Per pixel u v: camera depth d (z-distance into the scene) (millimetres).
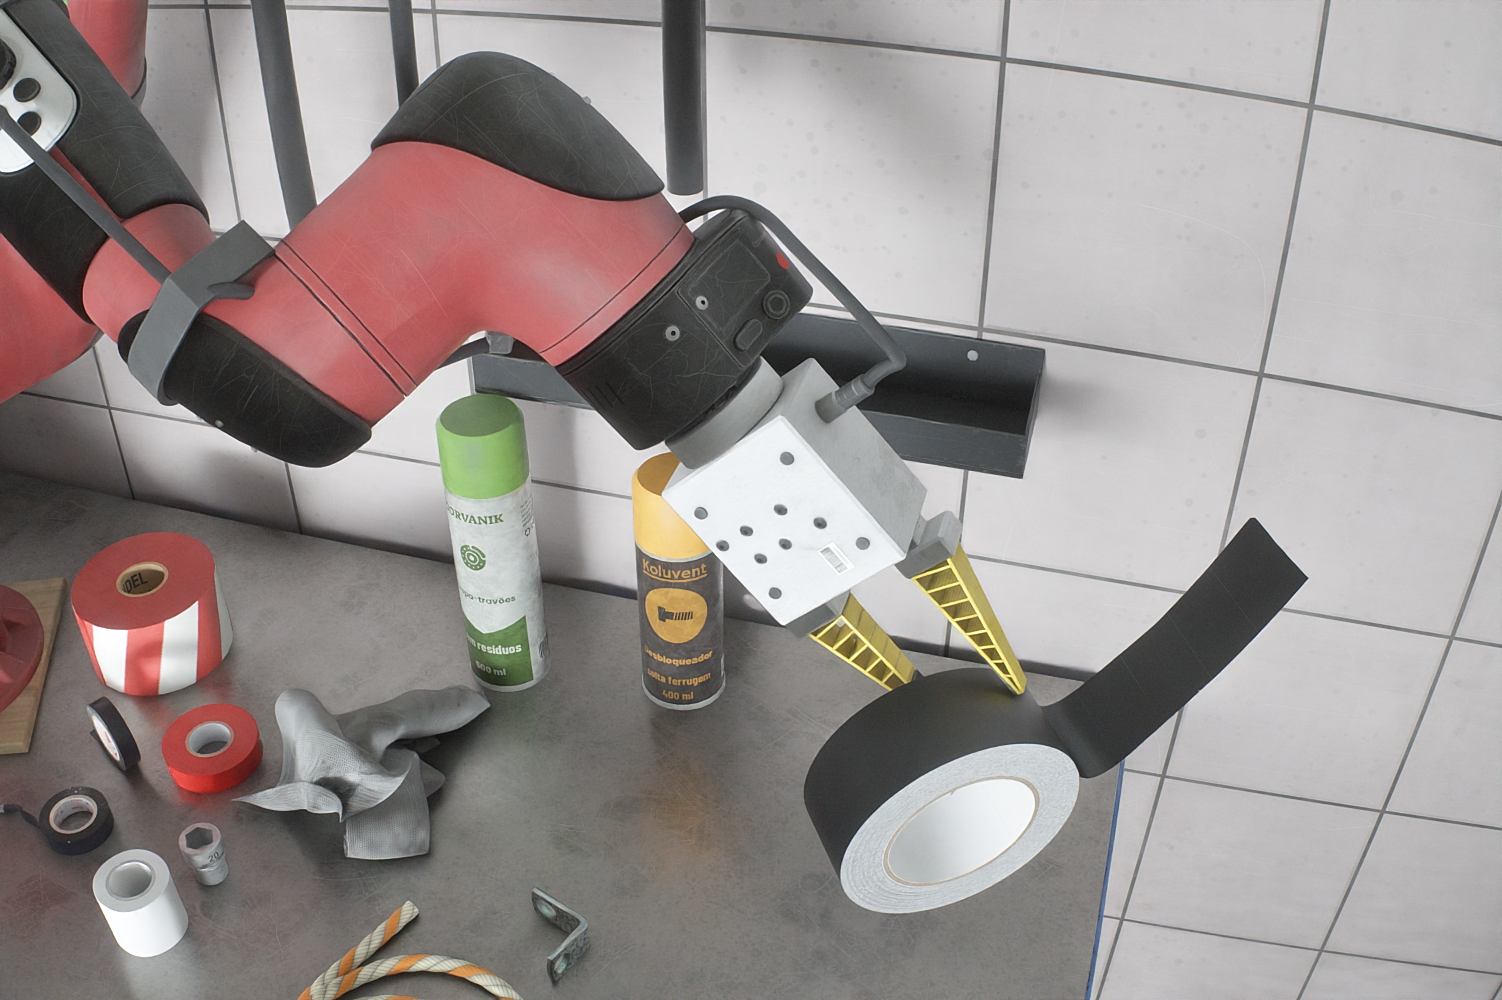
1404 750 1146
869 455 657
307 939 966
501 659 1148
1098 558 1123
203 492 1361
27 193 573
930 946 969
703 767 1104
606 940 974
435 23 1011
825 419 640
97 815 1029
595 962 959
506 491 1059
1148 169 933
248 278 571
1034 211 974
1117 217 959
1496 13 799
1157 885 1315
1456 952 1266
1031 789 694
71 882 994
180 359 567
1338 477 1022
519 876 1018
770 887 1012
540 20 989
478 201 577
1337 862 1239
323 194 1123
